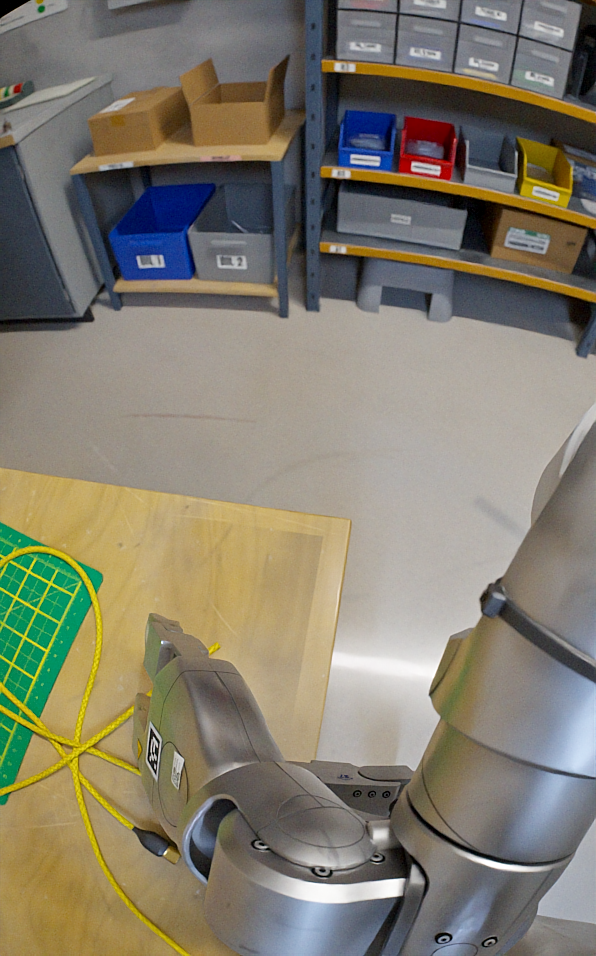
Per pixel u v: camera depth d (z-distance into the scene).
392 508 1.394
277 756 0.173
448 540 1.348
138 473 1.447
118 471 1.450
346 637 1.224
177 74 1.292
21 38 1.026
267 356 1.664
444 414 1.551
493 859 0.096
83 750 0.300
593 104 0.940
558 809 0.094
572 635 0.098
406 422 1.534
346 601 1.269
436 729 0.129
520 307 1.823
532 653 0.102
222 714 0.180
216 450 1.484
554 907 0.836
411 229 1.457
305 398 1.576
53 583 0.370
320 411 1.551
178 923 0.247
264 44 1.177
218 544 0.391
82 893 0.251
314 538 0.394
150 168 1.689
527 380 1.630
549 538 0.108
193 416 1.544
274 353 1.670
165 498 0.411
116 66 1.236
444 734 0.121
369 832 0.124
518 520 1.375
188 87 1.066
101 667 0.342
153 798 0.188
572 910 0.822
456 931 0.091
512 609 0.104
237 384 1.605
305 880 0.101
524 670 0.102
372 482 1.433
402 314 1.773
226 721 0.177
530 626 0.100
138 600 0.368
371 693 1.155
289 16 1.066
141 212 1.708
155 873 0.267
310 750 0.317
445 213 1.373
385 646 1.212
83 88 1.155
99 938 0.232
